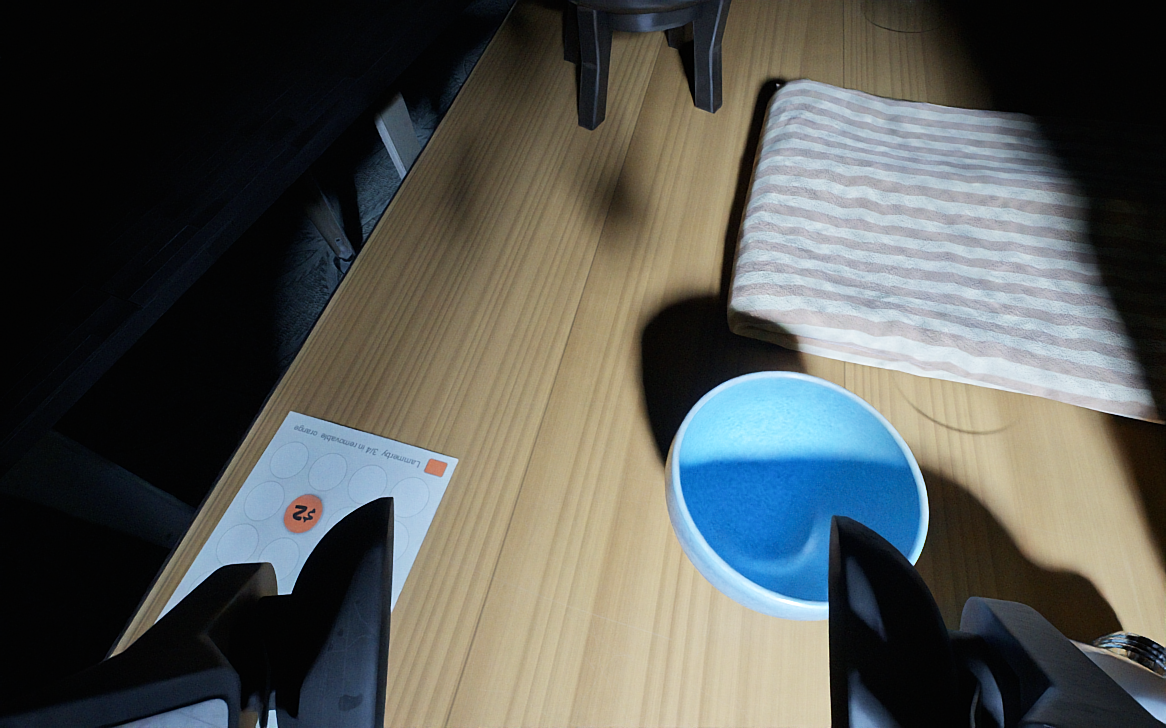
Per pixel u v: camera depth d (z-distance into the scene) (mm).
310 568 69
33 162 540
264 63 614
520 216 366
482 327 318
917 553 175
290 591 244
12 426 374
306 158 531
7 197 513
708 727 208
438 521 258
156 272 445
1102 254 288
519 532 252
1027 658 55
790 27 469
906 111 359
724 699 212
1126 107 383
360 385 302
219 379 1210
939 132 348
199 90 592
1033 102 393
